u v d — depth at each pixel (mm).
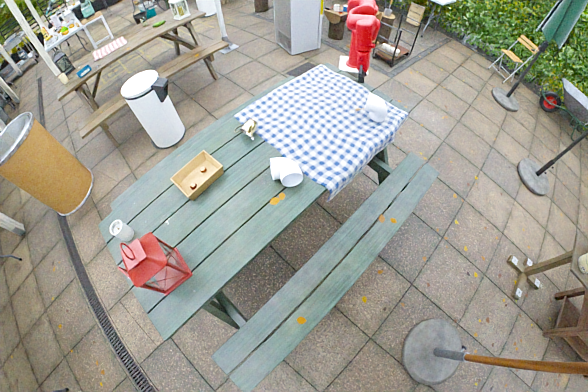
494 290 1649
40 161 1260
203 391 1277
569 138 2671
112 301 1469
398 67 2879
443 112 2522
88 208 1789
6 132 1074
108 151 2083
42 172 1305
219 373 1342
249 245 983
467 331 1511
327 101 1384
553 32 1626
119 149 2100
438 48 3305
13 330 1182
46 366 1132
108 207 1807
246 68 2697
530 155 2364
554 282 1672
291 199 1085
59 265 1528
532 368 628
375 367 1409
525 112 2772
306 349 1452
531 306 1581
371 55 2968
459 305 1599
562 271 1720
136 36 1869
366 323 1540
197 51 2156
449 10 3451
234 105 2382
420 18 3494
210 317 1501
